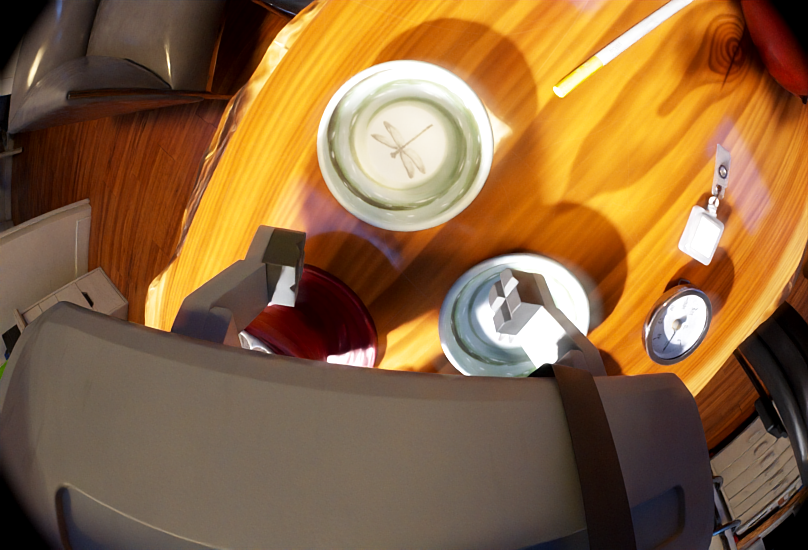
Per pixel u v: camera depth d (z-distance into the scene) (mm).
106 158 1089
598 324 206
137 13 376
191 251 242
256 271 79
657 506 51
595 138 162
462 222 197
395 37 159
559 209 183
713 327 187
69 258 1210
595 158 167
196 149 1003
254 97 185
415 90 162
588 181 173
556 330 96
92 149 1085
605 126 158
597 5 126
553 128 166
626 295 194
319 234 216
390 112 170
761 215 144
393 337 236
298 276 95
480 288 200
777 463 606
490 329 212
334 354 249
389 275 218
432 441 53
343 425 51
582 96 154
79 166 1144
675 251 175
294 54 170
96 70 313
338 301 227
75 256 1263
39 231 867
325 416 51
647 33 124
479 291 201
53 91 248
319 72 174
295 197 208
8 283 711
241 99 190
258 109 188
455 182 177
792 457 531
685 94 134
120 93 375
